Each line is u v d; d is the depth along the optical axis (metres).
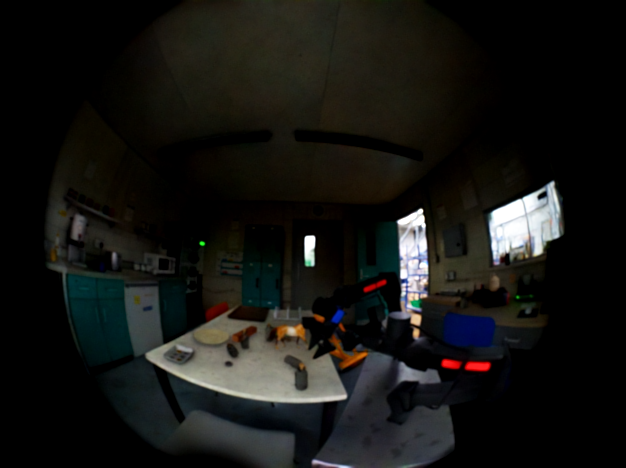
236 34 0.416
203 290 2.699
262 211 3.091
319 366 0.515
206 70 0.640
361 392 0.367
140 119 0.792
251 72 0.761
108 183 0.840
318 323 0.513
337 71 0.769
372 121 1.212
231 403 0.716
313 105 1.111
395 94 0.862
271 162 1.937
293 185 2.535
